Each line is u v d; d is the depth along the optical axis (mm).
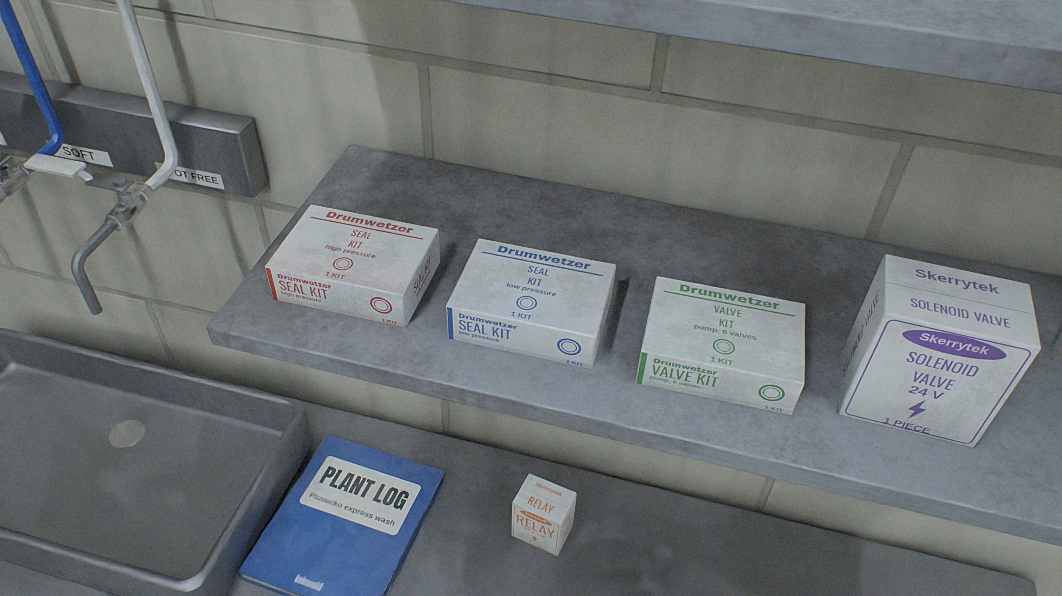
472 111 740
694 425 566
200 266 994
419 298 642
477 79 717
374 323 627
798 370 558
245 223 921
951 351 510
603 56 671
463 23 684
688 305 600
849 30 348
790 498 989
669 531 979
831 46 354
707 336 579
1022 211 664
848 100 640
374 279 611
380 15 700
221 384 1029
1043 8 357
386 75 739
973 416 540
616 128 712
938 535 962
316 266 619
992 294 522
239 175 828
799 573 945
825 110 651
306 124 802
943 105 623
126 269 1038
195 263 993
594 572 939
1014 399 591
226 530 885
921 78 614
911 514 950
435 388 594
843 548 970
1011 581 946
